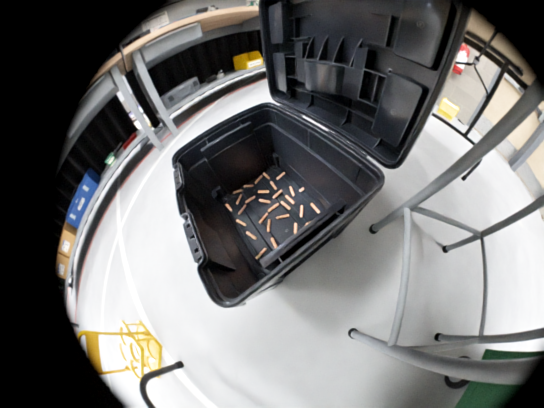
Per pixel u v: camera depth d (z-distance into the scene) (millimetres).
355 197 337
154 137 615
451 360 75
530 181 711
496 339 107
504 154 949
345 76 196
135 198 534
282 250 222
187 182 274
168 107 682
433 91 108
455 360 71
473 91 735
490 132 84
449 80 865
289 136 401
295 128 362
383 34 104
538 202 80
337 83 211
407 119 172
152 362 202
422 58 88
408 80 128
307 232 235
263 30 175
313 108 333
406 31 69
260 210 485
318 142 330
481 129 1050
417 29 58
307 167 422
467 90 788
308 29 161
